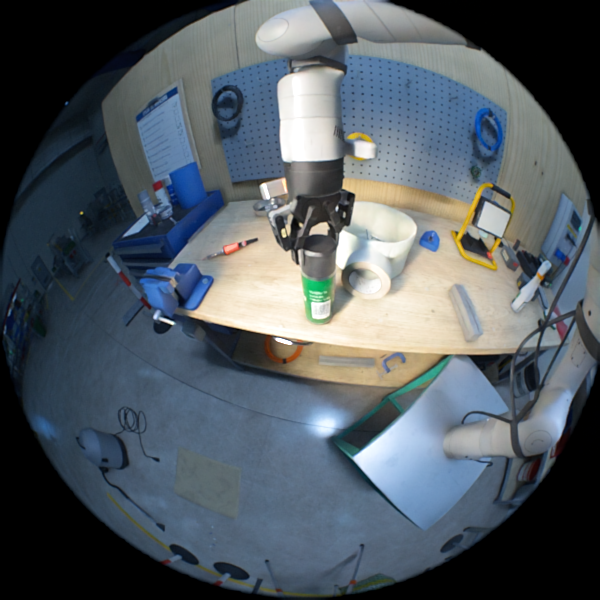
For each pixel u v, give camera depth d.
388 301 0.454
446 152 0.498
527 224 0.500
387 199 0.800
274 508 0.601
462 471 0.191
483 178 0.492
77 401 0.793
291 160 0.175
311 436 0.928
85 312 1.727
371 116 0.497
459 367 0.381
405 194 0.749
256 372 1.219
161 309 0.411
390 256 0.419
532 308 0.352
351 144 0.177
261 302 0.482
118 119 0.411
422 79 0.268
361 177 0.733
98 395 0.948
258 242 0.657
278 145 0.682
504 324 0.352
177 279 0.407
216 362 1.273
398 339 0.386
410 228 0.475
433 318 0.407
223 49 0.244
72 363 1.108
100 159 4.642
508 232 0.622
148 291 0.391
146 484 0.528
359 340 0.397
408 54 0.185
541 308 0.337
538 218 0.414
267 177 0.822
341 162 0.181
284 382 1.166
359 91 0.417
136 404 0.992
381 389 1.073
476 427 0.194
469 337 0.341
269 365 1.005
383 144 0.583
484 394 0.308
